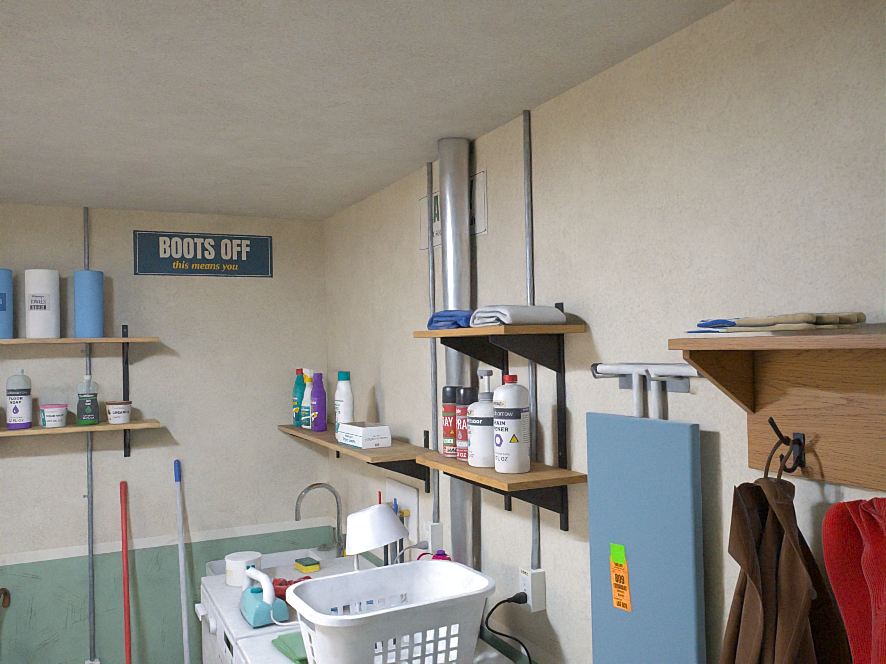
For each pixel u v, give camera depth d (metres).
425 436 2.714
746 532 1.261
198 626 3.505
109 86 1.835
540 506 1.929
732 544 1.261
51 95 1.890
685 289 1.571
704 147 1.519
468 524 2.346
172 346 3.484
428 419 2.717
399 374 2.953
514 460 1.881
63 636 3.269
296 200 3.287
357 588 2.070
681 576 1.512
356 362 3.399
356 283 3.385
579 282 1.899
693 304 1.552
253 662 2.088
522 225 2.135
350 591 2.059
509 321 1.807
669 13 1.493
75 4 1.401
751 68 1.412
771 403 1.360
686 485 1.496
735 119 1.448
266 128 2.210
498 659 2.074
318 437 3.095
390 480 3.021
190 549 3.498
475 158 2.377
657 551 1.573
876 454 1.183
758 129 1.400
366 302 3.274
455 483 2.343
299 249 3.746
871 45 1.201
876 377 1.182
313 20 1.490
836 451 1.245
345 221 3.510
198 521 3.516
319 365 3.777
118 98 1.922
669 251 1.612
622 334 1.753
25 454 3.223
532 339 1.929
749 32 1.415
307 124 2.179
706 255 1.518
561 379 1.955
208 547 3.532
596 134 1.830
